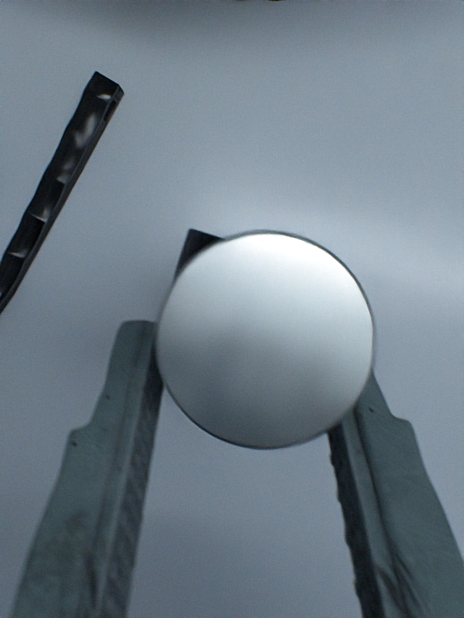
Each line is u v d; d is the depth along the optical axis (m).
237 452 0.259
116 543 0.073
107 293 0.255
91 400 0.260
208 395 0.075
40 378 0.260
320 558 0.261
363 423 0.084
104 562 0.069
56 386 0.260
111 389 0.095
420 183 0.245
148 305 0.255
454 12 0.238
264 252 0.073
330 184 0.246
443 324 0.250
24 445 0.263
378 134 0.244
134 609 0.267
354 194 0.246
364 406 0.087
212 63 0.244
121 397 0.093
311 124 0.245
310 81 0.243
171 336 0.075
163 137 0.248
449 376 0.252
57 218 0.253
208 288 0.074
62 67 0.247
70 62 0.247
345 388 0.074
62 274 0.255
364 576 0.069
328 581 0.262
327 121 0.244
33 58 0.247
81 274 0.255
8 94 0.249
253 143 0.246
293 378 0.074
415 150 0.244
